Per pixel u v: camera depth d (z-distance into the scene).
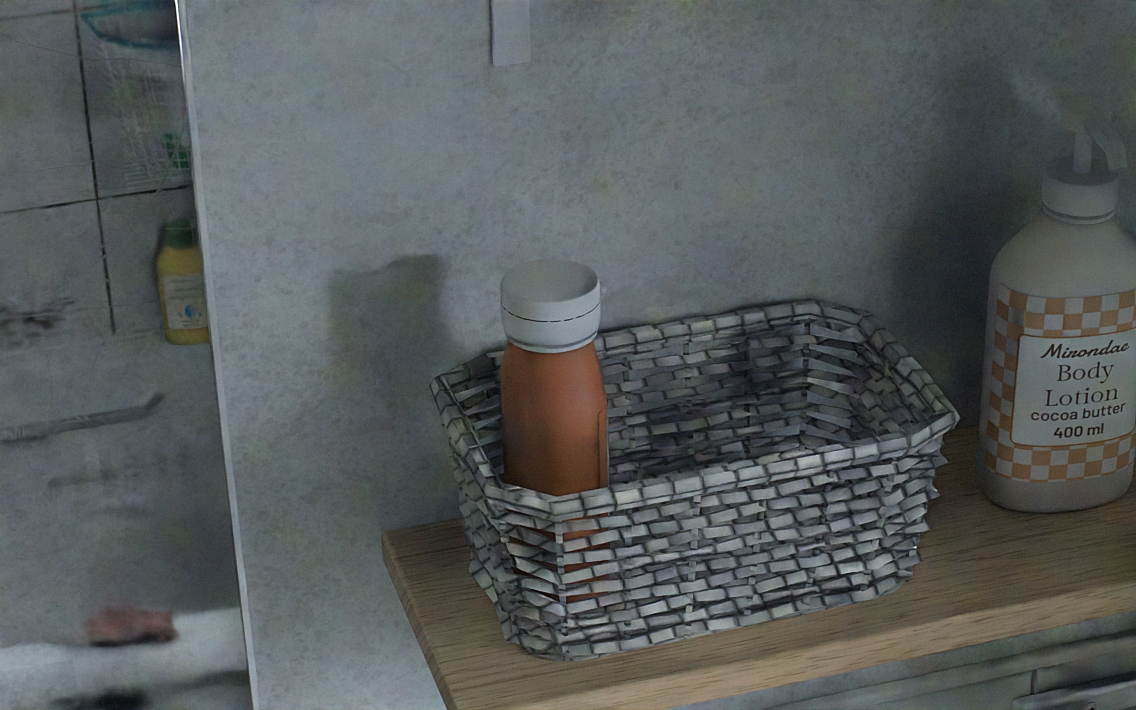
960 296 1.120
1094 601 1.034
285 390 1.037
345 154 0.992
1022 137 1.088
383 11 0.966
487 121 1.004
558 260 0.984
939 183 1.086
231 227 0.993
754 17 1.018
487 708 0.967
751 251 1.074
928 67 1.055
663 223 1.053
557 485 0.983
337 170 0.995
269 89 0.968
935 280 1.111
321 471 1.062
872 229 1.087
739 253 1.072
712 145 1.042
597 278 0.969
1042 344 1.039
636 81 1.016
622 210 1.044
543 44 0.995
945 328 1.126
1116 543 1.063
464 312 1.045
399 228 1.016
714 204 1.056
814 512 0.985
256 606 1.087
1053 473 1.071
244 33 0.953
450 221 1.022
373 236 1.014
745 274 1.079
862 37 1.038
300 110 0.977
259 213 0.993
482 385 1.066
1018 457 1.069
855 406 1.078
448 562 1.062
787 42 1.028
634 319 1.073
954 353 1.135
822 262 1.088
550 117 1.012
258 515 1.064
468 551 1.069
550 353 0.966
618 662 0.993
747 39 1.022
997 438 1.072
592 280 0.967
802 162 1.059
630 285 1.064
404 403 1.058
